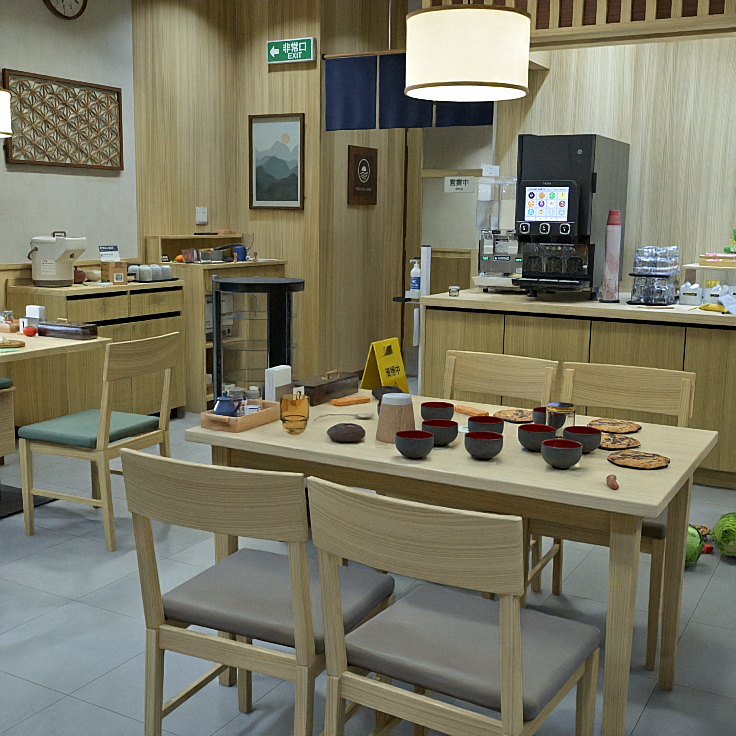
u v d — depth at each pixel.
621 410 4.619
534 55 5.307
